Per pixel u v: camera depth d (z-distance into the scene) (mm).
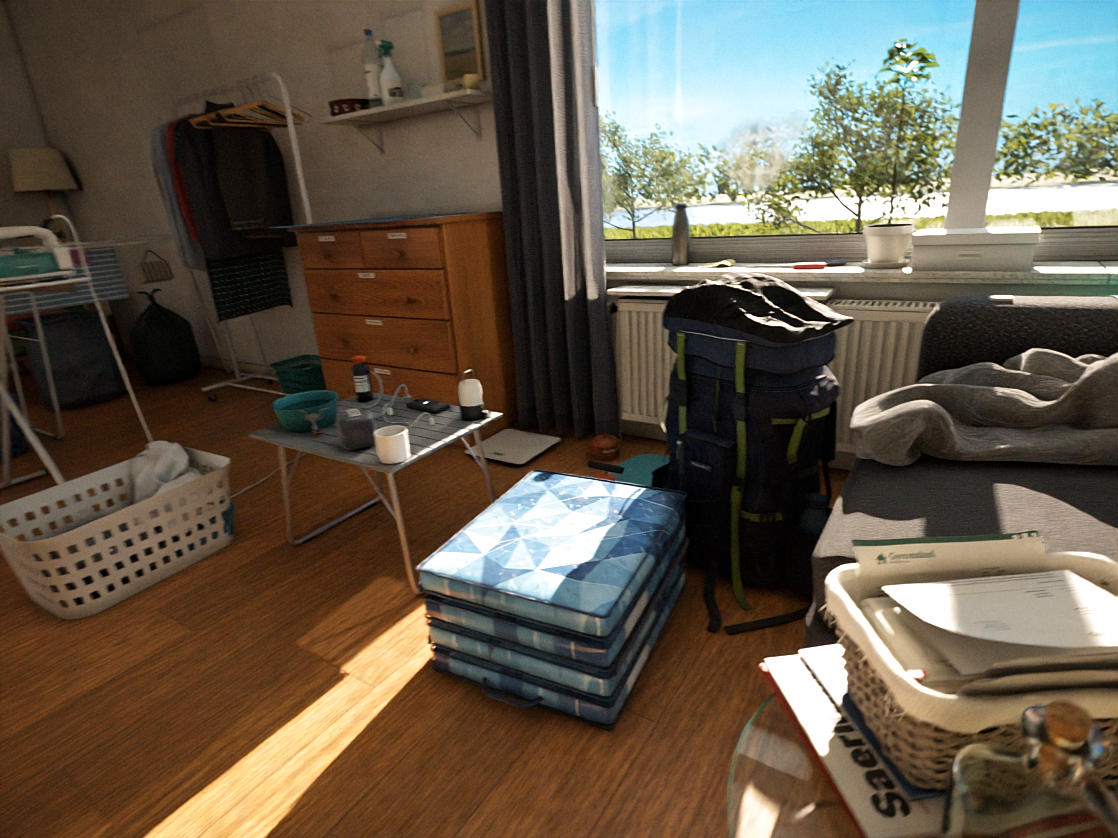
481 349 2639
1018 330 1476
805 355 1377
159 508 1815
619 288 2387
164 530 1842
